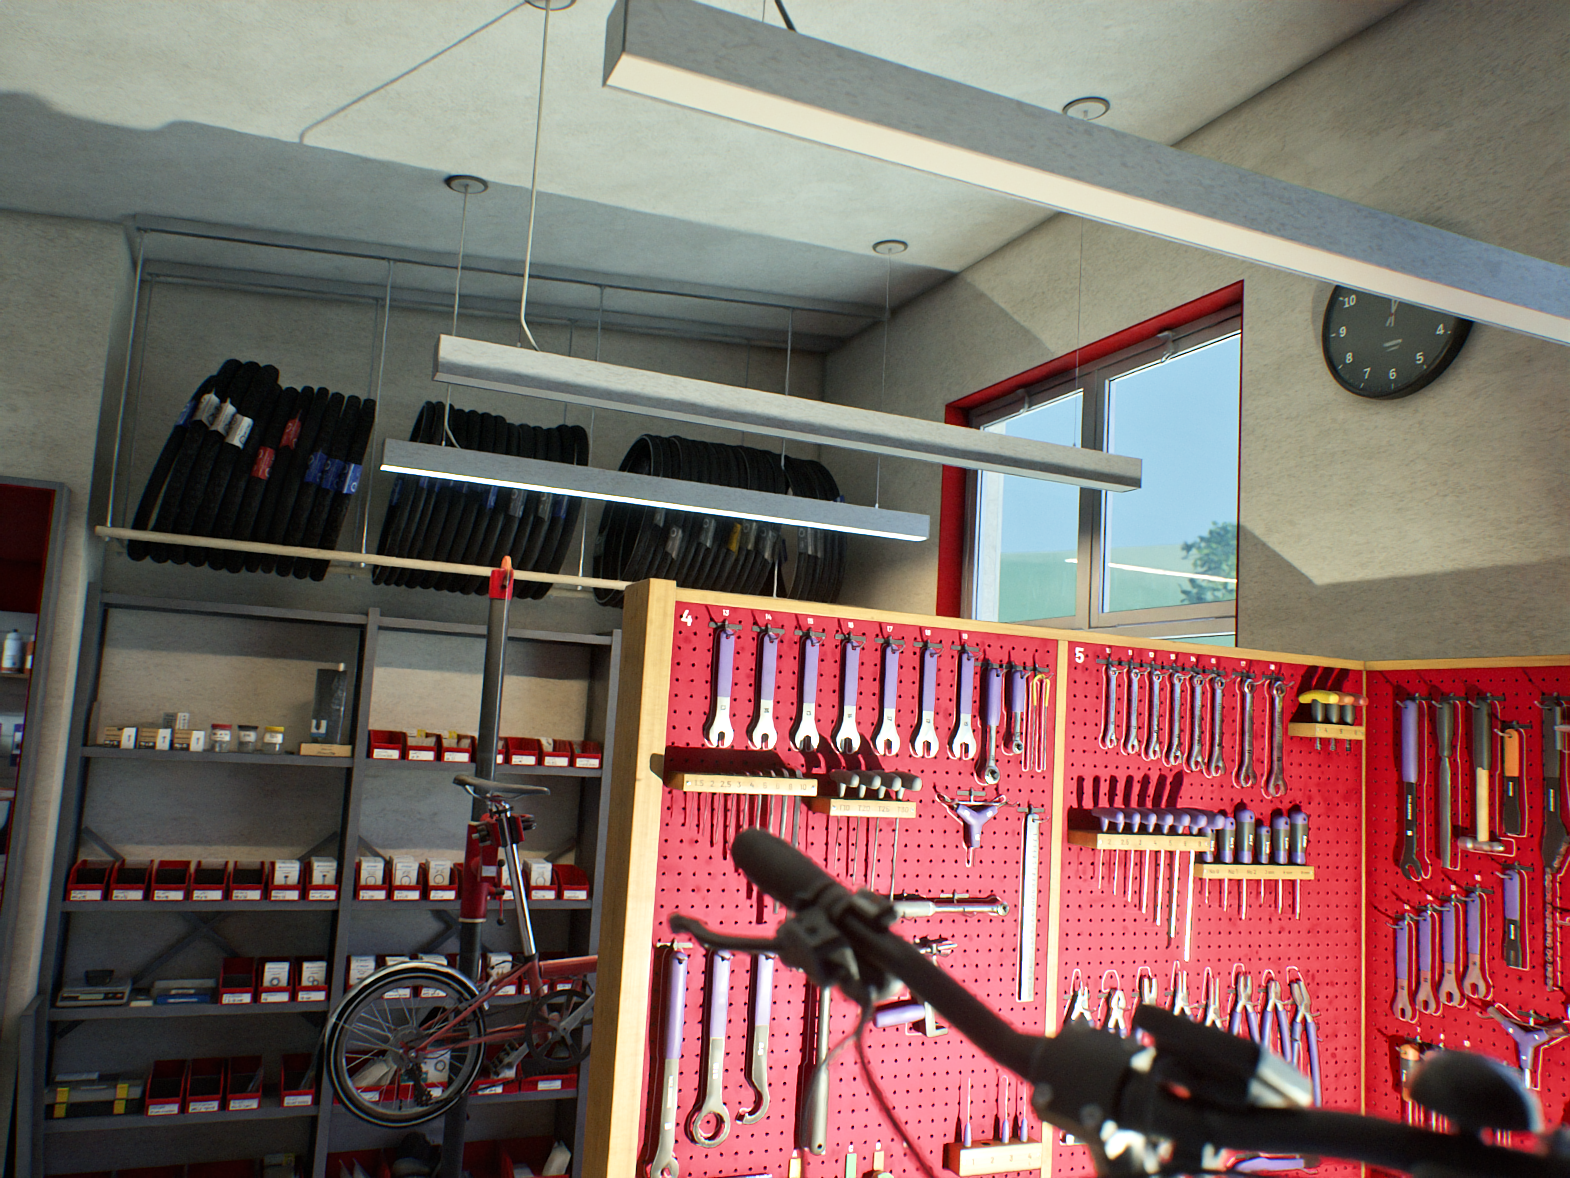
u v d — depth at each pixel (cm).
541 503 428.3
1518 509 245.2
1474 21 265.9
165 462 381.0
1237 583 313.1
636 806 188.2
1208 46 299.9
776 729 201.3
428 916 476.4
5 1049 369.4
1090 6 281.3
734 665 199.2
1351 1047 246.1
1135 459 322.9
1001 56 302.8
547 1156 482.4
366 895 435.4
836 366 552.9
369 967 437.2
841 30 289.5
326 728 438.9
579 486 374.8
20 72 303.3
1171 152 156.5
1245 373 318.0
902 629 212.3
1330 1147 51.6
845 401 540.4
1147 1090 51.3
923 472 469.4
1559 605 235.6
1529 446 244.4
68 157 350.8
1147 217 159.6
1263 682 244.5
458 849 482.9
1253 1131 53.9
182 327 457.9
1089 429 392.8
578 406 516.9
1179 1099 57.2
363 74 306.4
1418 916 239.0
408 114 327.8
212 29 285.0
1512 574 245.0
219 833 449.4
